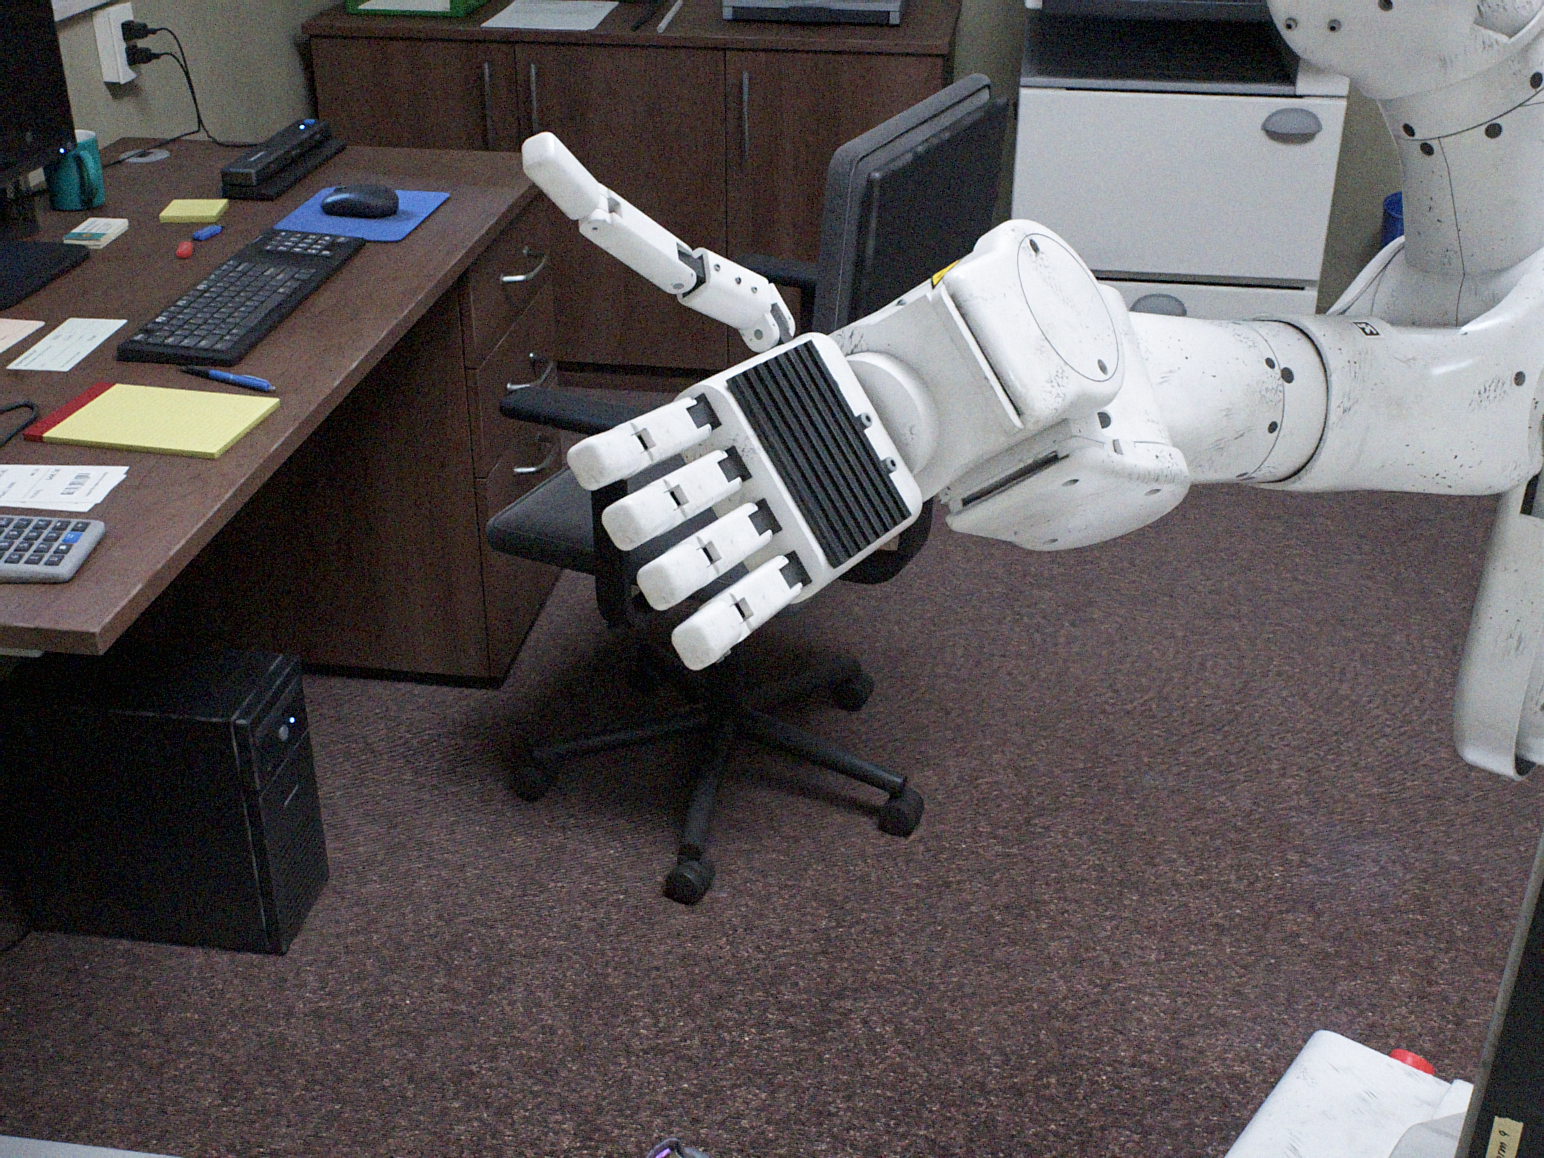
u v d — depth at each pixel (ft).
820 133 11.380
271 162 8.410
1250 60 10.735
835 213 6.050
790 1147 6.297
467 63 11.523
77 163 8.049
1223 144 10.265
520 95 11.567
